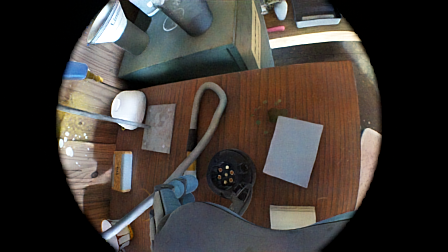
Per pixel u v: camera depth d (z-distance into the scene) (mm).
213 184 217
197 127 306
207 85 294
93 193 374
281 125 214
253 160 242
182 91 345
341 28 664
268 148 235
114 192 402
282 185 215
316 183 194
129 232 328
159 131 351
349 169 178
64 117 312
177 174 234
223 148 270
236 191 208
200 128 302
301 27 773
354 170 174
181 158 309
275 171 206
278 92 244
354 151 179
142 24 439
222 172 223
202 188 274
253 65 411
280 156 207
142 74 420
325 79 213
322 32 714
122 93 374
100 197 393
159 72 402
